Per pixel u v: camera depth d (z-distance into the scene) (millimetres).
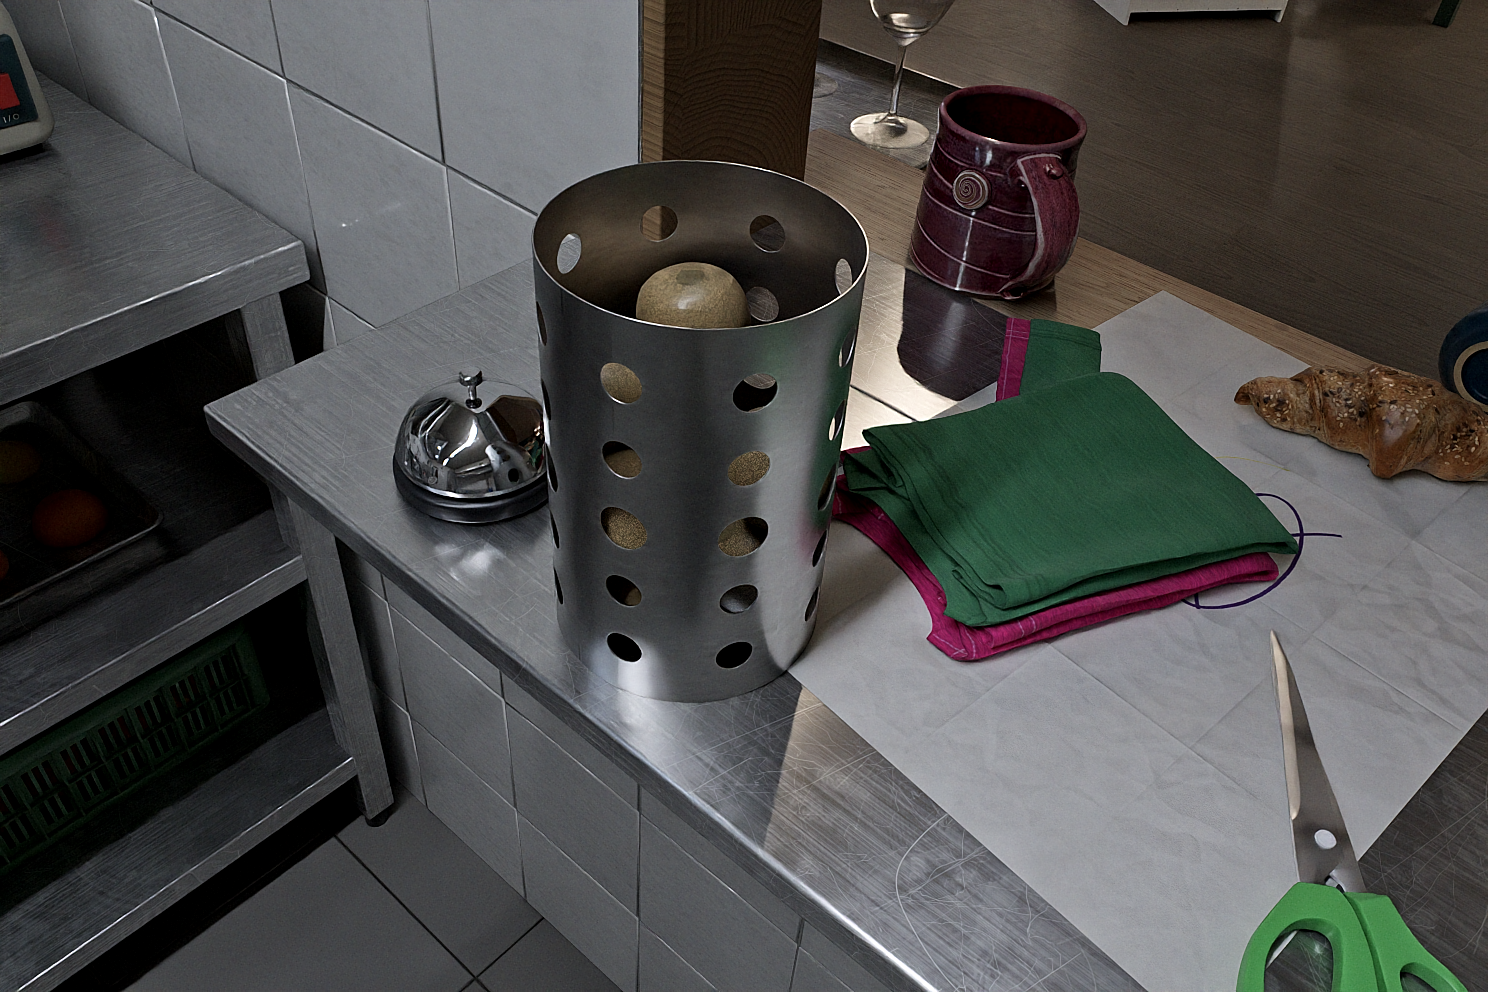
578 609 499
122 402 1424
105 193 1076
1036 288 771
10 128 1084
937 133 746
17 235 1014
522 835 1433
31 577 1205
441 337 697
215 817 1412
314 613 1317
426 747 1515
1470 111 3767
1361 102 3762
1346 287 2879
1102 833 473
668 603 468
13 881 1335
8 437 1361
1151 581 561
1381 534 620
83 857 1363
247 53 983
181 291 974
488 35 766
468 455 563
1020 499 595
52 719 1113
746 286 506
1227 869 464
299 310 1150
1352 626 569
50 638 1150
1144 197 3166
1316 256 2985
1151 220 3071
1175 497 585
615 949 1407
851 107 1272
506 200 842
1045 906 447
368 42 859
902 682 524
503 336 702
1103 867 461
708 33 683
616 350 395
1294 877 464
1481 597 590
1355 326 2747
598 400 414
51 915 1309
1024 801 482
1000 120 779
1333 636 563
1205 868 464
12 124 1082
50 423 1371
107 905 1321
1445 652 560
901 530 586
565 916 1469
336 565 1298
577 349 407
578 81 730
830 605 556
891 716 510
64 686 1109
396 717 1537
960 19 4079
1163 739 510
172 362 1462
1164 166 3317
